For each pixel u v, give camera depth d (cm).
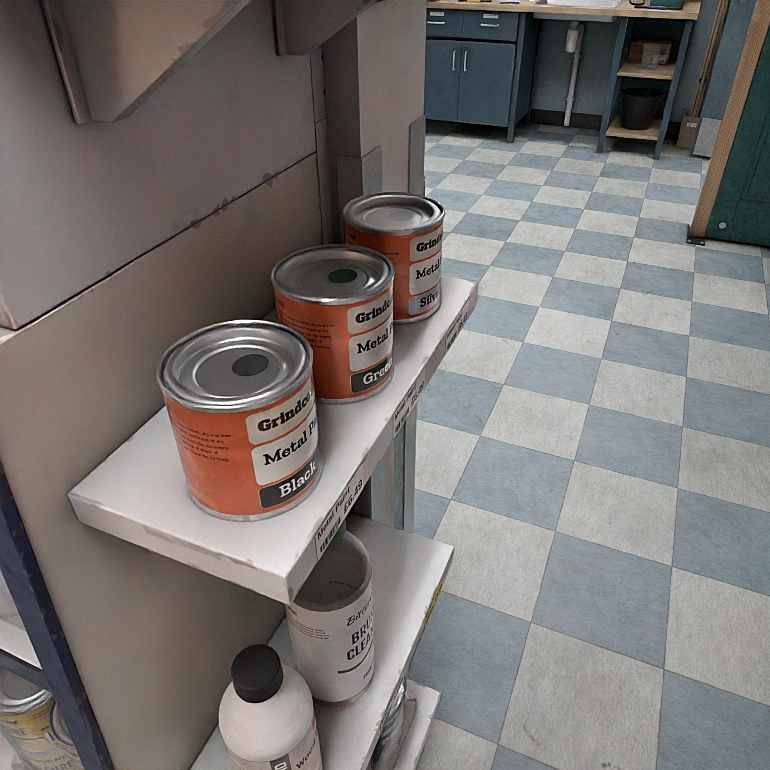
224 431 29.3
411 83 58.9
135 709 45.9
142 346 37.8
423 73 61.1
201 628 52.1
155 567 44.2
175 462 36.5
